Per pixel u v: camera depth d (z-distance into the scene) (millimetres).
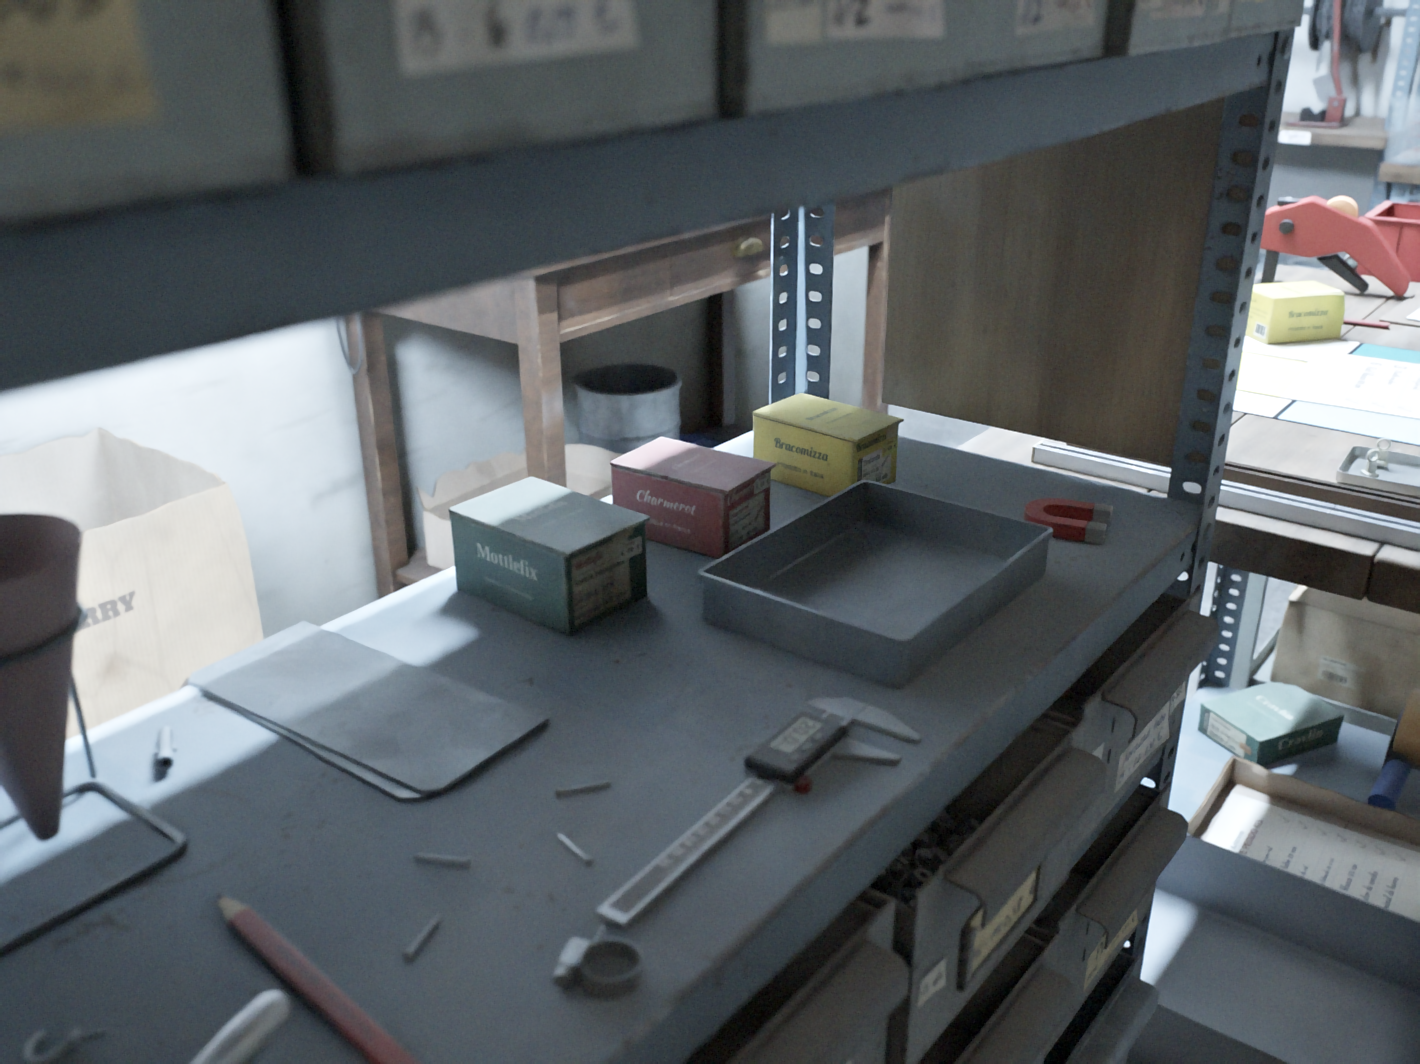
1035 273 1048
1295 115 3607
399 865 625
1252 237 934
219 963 565
